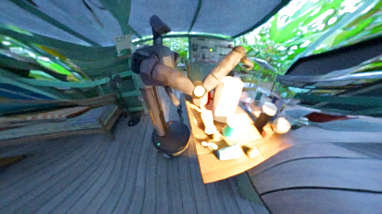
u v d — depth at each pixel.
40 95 1.421
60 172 0.780
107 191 0.618
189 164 0.975
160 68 0.338
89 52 0.934
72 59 0.966
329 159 0.515
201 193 0.681
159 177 0.826
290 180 0.405
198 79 3.264
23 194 0.708
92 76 1.122
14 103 1.073
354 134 0.417
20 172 0.846
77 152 0.938
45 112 1.110
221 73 0.358
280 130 0.388
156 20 0.317
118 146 1.113
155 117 0.818
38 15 1.460
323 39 1.545
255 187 0.385
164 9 1.181
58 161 0.873
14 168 0.888
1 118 0.991
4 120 0.987
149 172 0.864
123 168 0.833
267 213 0.522
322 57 1.529
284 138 0.387
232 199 0.583
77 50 0.917
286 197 0.356
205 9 1.246
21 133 0.890
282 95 2.734
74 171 0.767
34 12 1.446
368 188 0.432
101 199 0.587
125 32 0.831
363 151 0.968
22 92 1.349
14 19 1.789
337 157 0.563
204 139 0.456
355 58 1.371
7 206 0.677
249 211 0.520
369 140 0.392
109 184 0.656
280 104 0.455
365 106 1.140
